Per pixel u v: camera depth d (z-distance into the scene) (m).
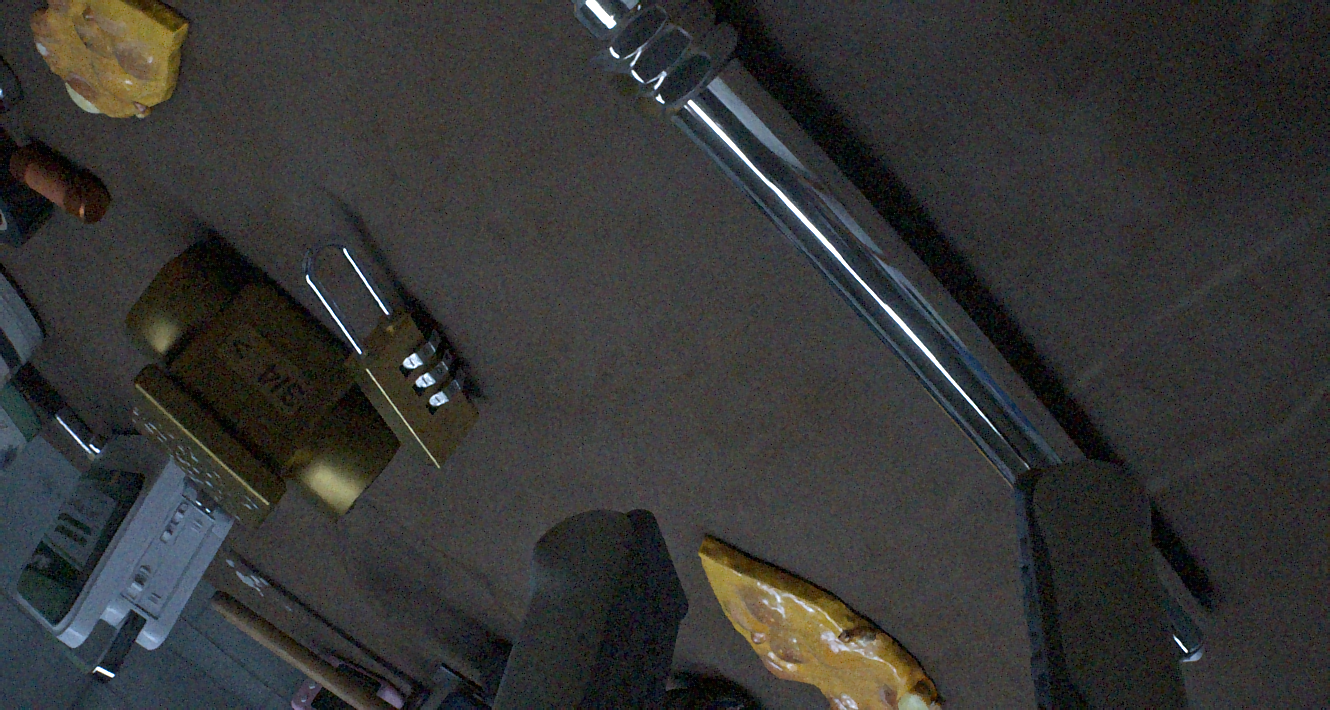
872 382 0.209
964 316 0.169
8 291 0.517
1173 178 0.140
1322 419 0.153
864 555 0.259
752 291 0.208
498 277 0.252
